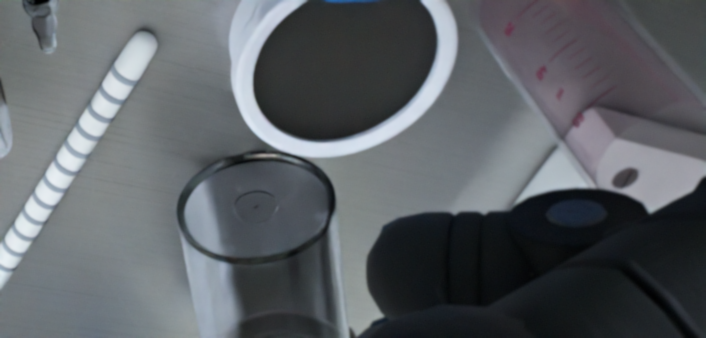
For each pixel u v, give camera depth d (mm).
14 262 376
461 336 90
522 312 94
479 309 97
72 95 345
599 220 159
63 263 393
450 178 397
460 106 375
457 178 398
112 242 390
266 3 312
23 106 345
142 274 403
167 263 402
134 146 363
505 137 388
